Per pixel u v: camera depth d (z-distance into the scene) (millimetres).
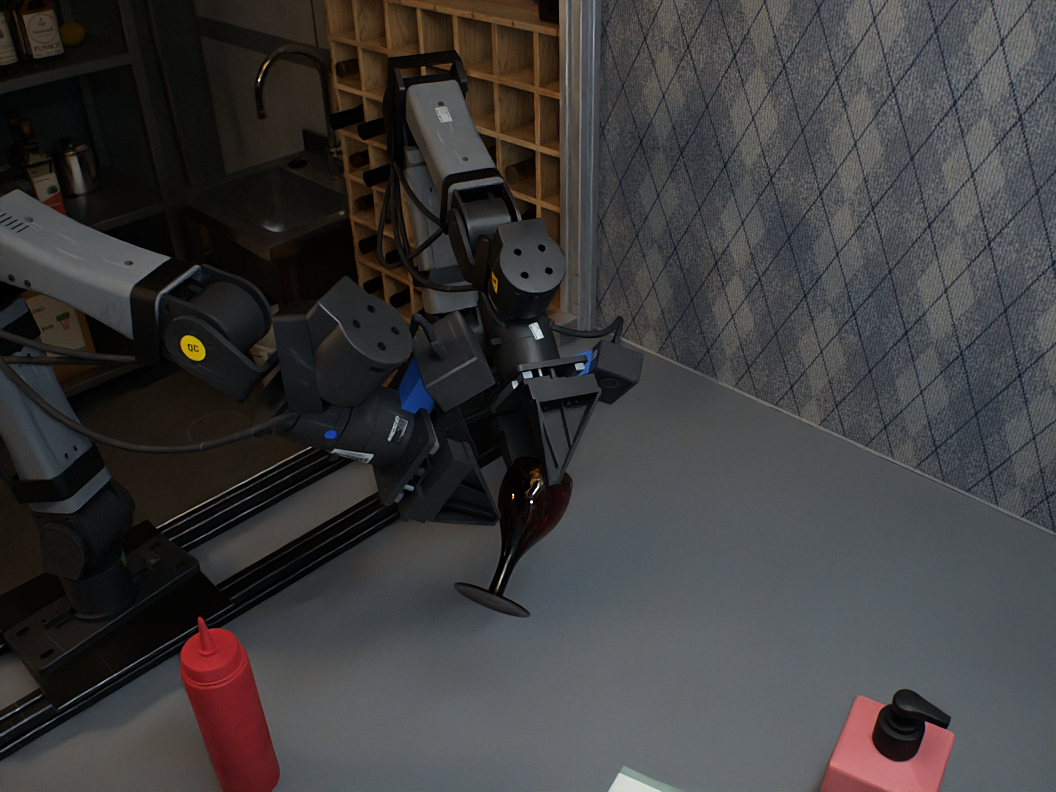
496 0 1669
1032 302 991
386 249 2104
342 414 712
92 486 872
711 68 1156
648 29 1198
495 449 1188
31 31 2215
